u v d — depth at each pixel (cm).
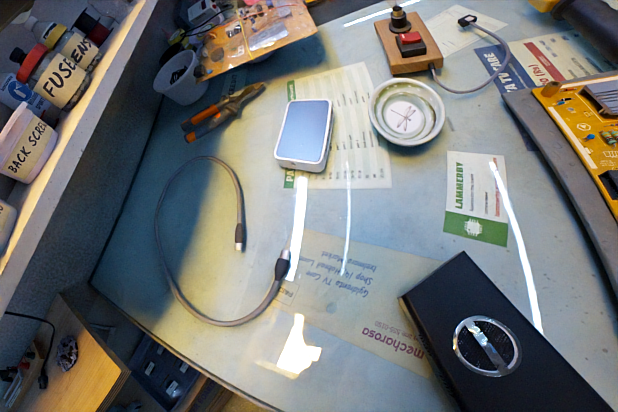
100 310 47.9
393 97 7.9
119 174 53.5
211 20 47.7
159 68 64.4
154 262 35.4
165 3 72.6
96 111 22.9
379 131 9.3
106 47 36.2
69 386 24.1
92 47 32.0
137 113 58.0
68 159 21.1
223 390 39.2
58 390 25.0
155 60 64.1
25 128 24.3
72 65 27.5
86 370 24.2
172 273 30.9
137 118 57.8
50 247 44.6
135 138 56.7
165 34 68.7
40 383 27.9
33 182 25.9
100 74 26.0
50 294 43.3
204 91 44.5
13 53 38.9
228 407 40.7
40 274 43.0
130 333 50.9
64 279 45.1
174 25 72.4
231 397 43.2
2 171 25.9
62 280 44.8
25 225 18.7
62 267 45.2
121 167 53.9
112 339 48.4
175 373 37.8
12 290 17.5
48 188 20.0
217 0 57.6
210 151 37.1
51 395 25.1
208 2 46.5
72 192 47.9
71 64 27.5
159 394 36.1
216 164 34.4
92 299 47.3
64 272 45.2
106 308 48.6
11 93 36.2
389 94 8.4
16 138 23.6
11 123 22.9
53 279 44.0
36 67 31.3
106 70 24.1
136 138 56.9
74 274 46.1
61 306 39.4
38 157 25.0
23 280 41.4
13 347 38.2
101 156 51.8
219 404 39.9
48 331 37.7
